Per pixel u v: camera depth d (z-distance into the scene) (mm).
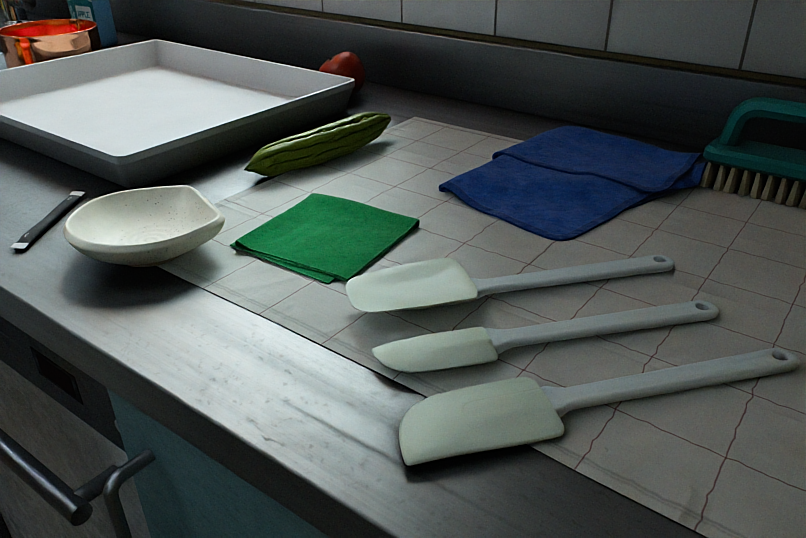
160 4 1225
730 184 648
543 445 367
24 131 733
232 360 433
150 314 479
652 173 661
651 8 747
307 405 397
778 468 352
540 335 438
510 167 687
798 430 376
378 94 953
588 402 387
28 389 740
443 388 408
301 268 528
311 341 451
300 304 488
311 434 376
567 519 326
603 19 782
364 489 342
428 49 923
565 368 424
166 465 472
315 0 1026
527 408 377
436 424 369
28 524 1023
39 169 715
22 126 725
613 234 581
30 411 770
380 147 766
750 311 477
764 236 577
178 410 407
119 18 1317
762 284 510
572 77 817
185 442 436
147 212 578
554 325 448
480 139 789
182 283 515
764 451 363
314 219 597
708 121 745
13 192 663
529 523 324
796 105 608
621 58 791
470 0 873
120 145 766
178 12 1205
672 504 333
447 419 372
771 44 692
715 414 388
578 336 444
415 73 952
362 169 710
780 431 376
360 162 727
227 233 585
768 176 692
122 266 538
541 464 356
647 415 387
